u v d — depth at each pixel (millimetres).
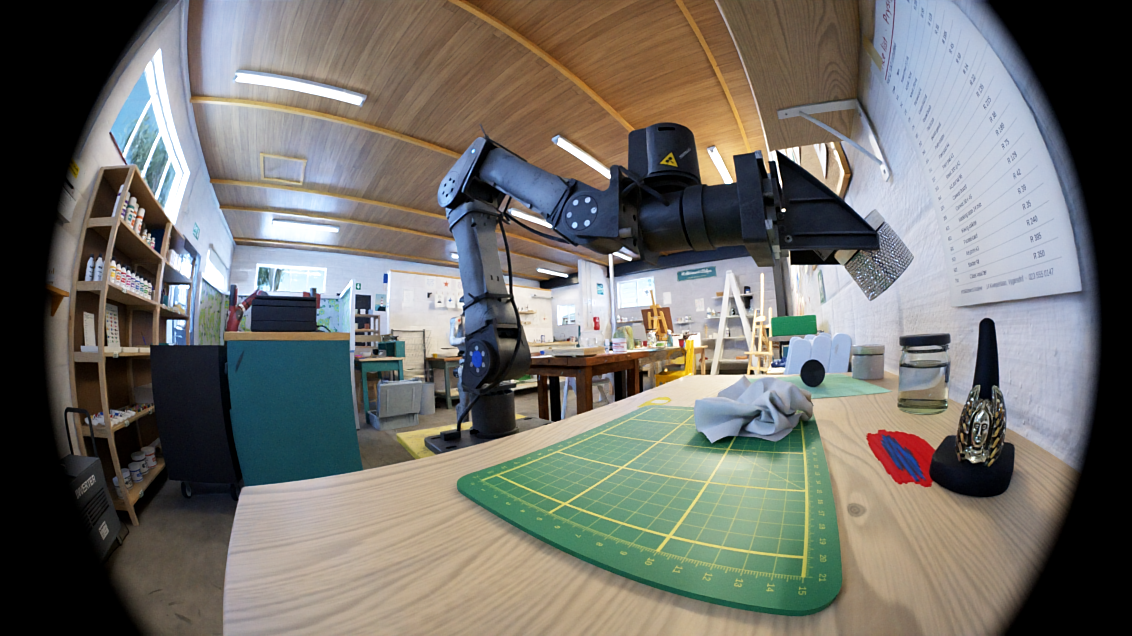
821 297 1141
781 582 53
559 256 7096
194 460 640
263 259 3828
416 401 2969
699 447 180
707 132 2466
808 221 169
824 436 159
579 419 291
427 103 1922
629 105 2183
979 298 90
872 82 169
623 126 2494
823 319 1175
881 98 169
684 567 73
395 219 4140
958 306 128
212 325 1776
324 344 1045
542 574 78
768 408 194
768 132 386
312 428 961
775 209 181
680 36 1354
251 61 683
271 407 823
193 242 1494
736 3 162
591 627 55
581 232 285
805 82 248
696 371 6788
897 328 303
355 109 1719
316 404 991
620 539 93
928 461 75
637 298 7917
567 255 7040
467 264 396
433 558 81
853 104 243
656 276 7464
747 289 5769
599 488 137
